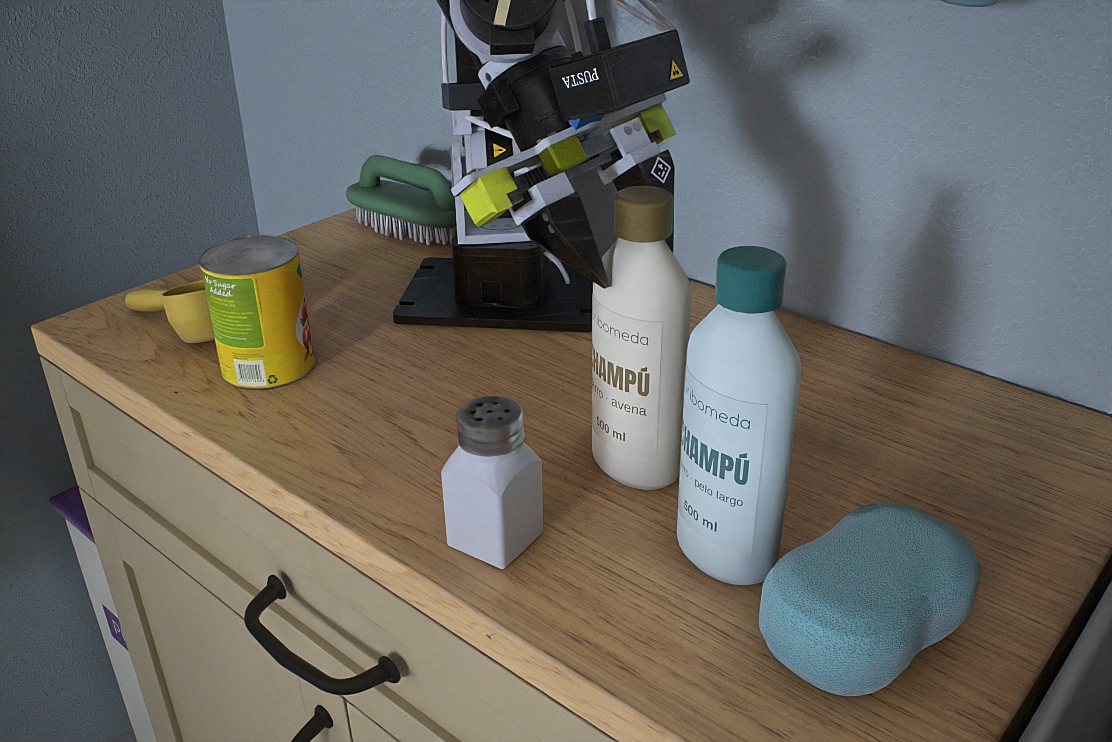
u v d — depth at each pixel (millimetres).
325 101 1271
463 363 851
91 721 1544
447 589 613
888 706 529
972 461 719
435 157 1175
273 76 1324
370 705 745
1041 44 704
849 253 869
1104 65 683
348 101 1241
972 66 742
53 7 1177
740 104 883
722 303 540
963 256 803
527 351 868
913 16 756
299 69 1282
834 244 875
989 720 520
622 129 649
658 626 583
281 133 1362
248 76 1362
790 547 642
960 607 550
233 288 775
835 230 870
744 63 865
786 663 545
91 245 1307
